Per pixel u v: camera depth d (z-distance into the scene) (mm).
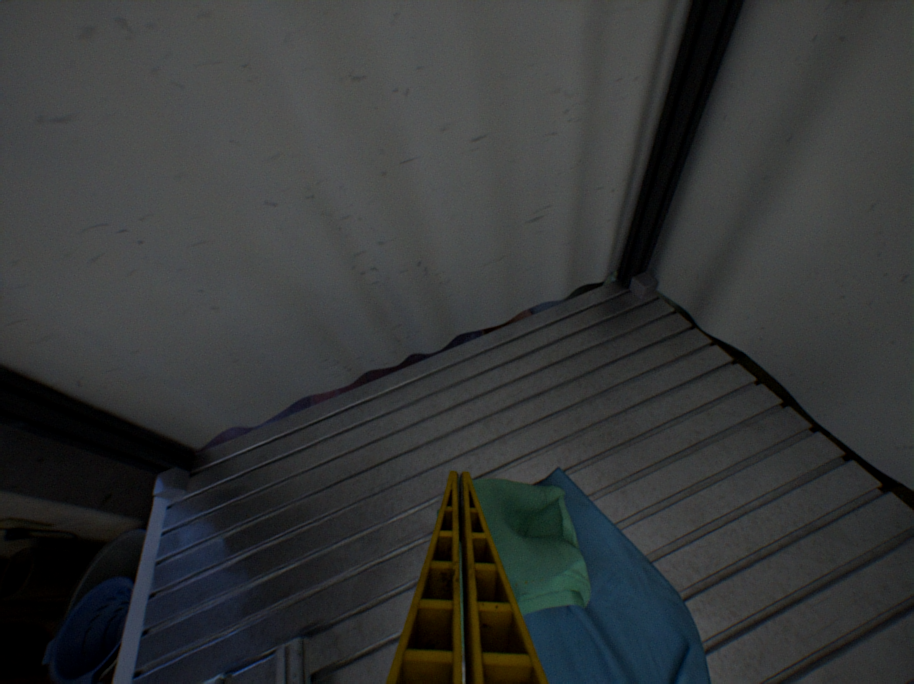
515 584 396
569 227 619
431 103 402
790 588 410
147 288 446
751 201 487
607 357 652
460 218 528
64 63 284
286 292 517
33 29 267
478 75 397
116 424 549
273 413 698
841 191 397
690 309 674
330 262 500
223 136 356
